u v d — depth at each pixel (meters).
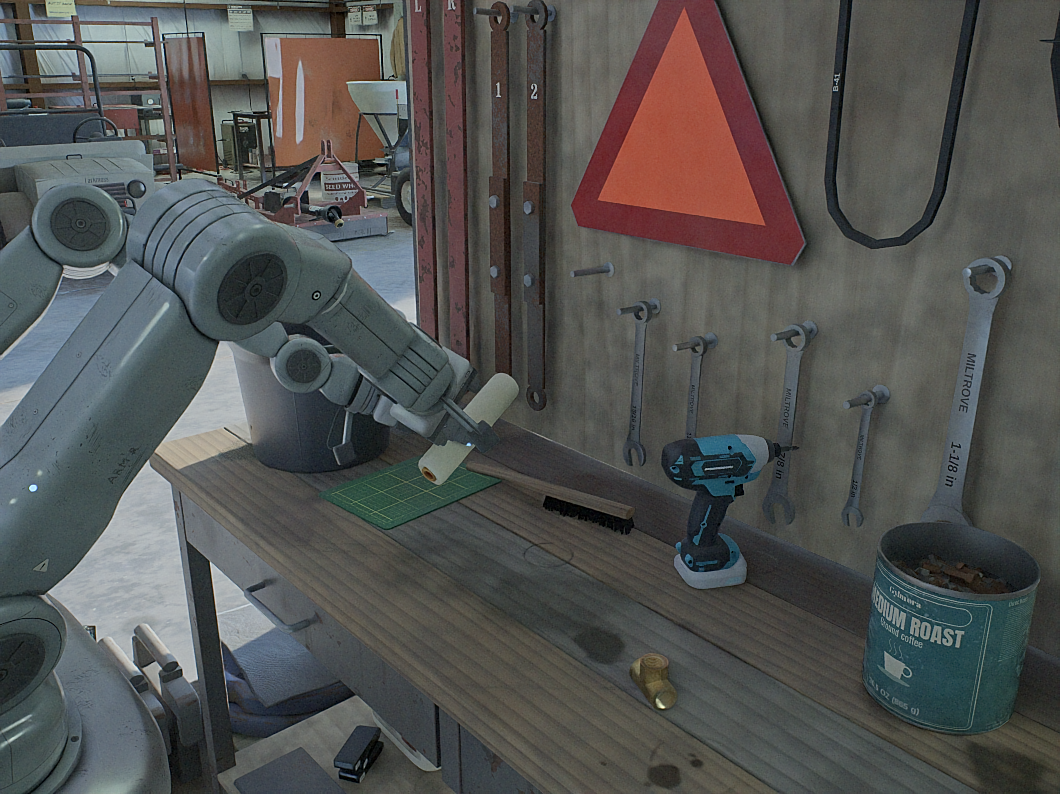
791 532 1.350
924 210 1.102
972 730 0.970
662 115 1.332
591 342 1.581
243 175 12.744
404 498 1.493
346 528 1.406
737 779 0.918
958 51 0.997
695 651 1.115
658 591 1.239
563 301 1.611
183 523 1.732
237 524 1.441
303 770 1.908
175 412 0.692
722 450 1.192
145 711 0.874
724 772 0.926
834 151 1.127
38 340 5.554
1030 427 1.064
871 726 0.989
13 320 0.999
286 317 0.737
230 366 5.082
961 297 1.091
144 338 0.647
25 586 0.662
